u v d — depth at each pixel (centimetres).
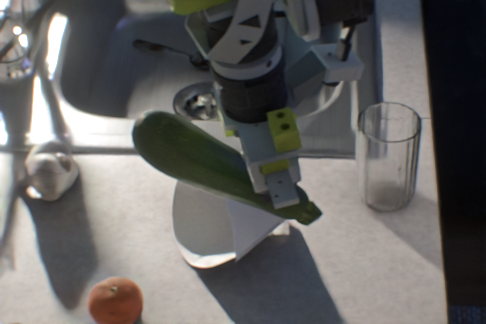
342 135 144.2
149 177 140.0
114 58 177.8
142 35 182.1
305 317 123.6
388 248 130.5
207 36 102.7
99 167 141.5
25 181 138.0
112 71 175.6
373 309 124.2
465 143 242.6
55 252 131.4
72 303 125.9
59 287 127.6
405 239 131.4
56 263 130.2
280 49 104.8
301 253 130.3
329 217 134.3
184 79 174.4
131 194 137.9
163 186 138.8
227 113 108.1
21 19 159.7
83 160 142.5
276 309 124.5
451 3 223.1
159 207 136.2
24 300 126.4
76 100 163.1
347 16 102.7
